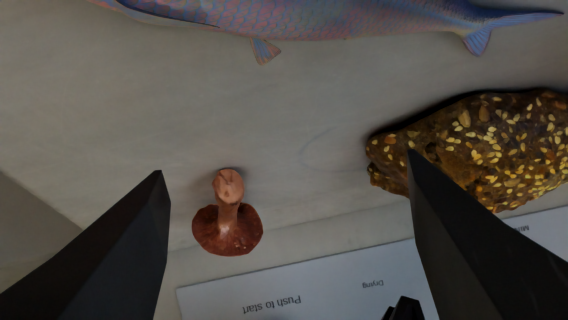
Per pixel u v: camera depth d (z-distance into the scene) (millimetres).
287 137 409
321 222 552
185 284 558
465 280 138
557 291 124
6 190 685
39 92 322
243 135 397
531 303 122
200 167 425
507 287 127
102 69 314
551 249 536
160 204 181
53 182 409
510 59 371
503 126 389
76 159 388
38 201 679
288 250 553
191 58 319
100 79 321
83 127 358
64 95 328
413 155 177
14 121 341
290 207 514
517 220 539
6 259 670
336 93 371
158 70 323
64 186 416
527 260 133
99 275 148
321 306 547
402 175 420
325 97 373
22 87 316
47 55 298
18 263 673
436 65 363
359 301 545
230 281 553
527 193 422
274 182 466
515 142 392
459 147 393
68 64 307
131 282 163
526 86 403
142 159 402
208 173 435
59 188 418
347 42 329
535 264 132
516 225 539
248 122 384
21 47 290
